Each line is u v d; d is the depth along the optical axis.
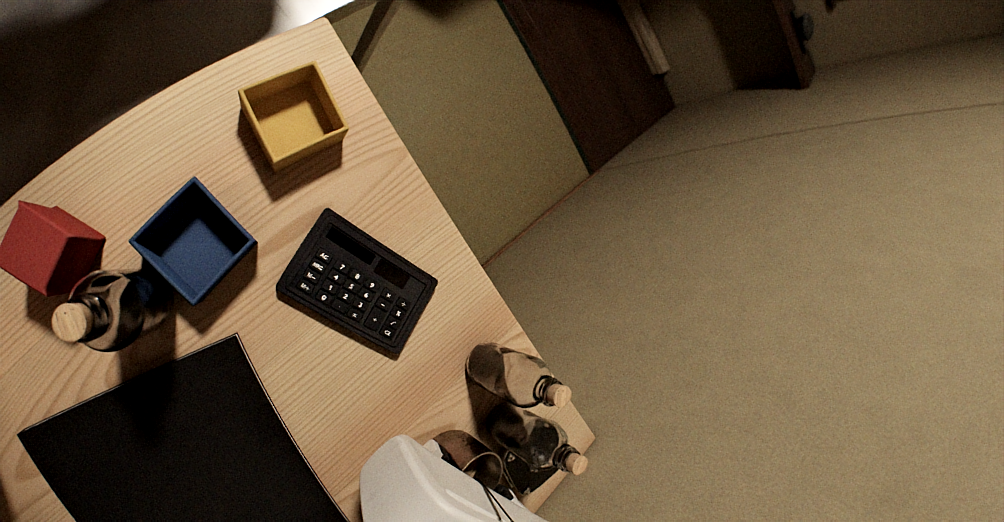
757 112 1.092
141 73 0.241
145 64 0.242
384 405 0.261
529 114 1.226
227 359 0.188
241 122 0.196
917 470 0.184
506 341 0.326
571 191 1.336
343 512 0.237
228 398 0.188
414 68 0.974
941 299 0.272
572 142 1.348
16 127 0.166
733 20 1.314
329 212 0.228
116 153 0.149
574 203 1.215
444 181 1.049
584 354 0.551
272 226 0.213
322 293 0.226
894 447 0.210
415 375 0.276
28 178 0.180
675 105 1.801
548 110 1.276
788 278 0.447
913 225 0.370
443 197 1.049
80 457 0.125
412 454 0.176
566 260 0.869
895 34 0.883
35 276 0.101
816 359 0.328
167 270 0.162
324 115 0.227
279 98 0.207
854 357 0.300
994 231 0.270
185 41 0.263
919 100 0.590
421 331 0.279
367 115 0.248
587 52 1.396
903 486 0.183
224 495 0.180
